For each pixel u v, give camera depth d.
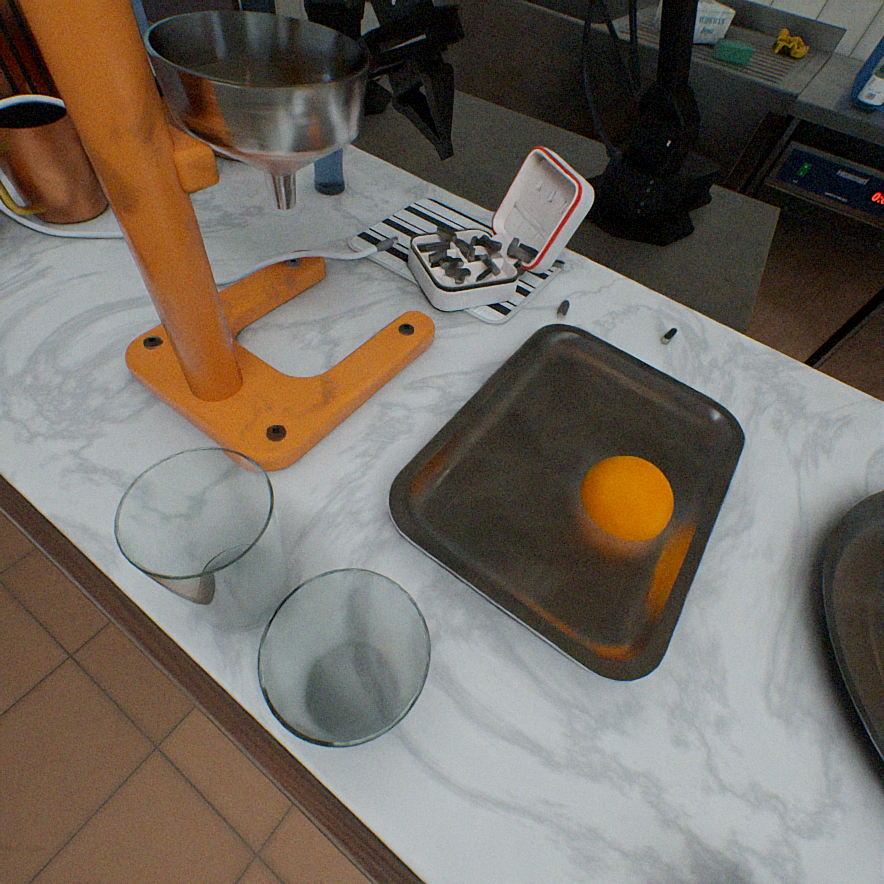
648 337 0.536
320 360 0.453
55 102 0.471
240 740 0.301
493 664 0.314
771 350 0.551
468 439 0.411
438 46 0.467
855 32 1.514
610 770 0.286
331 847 0.946
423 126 0.489
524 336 0.510
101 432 0.379
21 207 0.481
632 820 0.273
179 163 0.253
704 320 0.569
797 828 0.282
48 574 1.178
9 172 0.480
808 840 0.279
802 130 1.389
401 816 0.262
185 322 0.317
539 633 0.307
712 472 0.412
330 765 0.271
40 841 0.903
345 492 0.375
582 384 0.473
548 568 0.354
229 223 0.566
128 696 1.051
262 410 0.384
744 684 0.326
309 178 0.650
